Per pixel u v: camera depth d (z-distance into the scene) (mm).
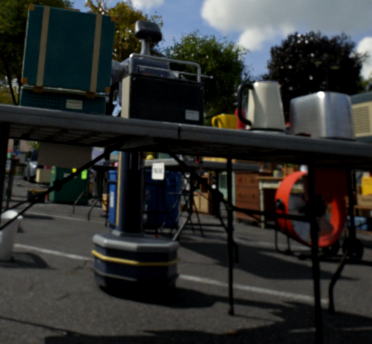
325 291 2711
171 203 6228
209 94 39494
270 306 2286
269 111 1747
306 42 42987
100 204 10755
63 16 1568
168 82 1744
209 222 7615
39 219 5986
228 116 1978
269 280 2962
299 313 2179
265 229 6934
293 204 4110
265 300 2407
